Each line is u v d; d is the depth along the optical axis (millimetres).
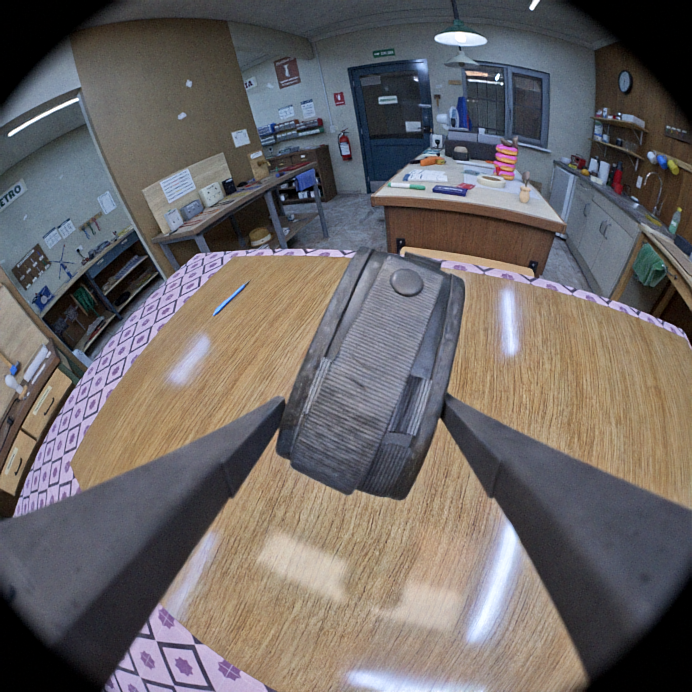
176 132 1181
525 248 622
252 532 258
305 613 184
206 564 228
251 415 89
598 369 300
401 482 88
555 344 355
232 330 519
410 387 93
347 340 96
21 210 988
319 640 158
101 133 697
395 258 110
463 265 544
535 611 125
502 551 193
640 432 205
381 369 91
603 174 1123
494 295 458
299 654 145
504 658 94
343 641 156
